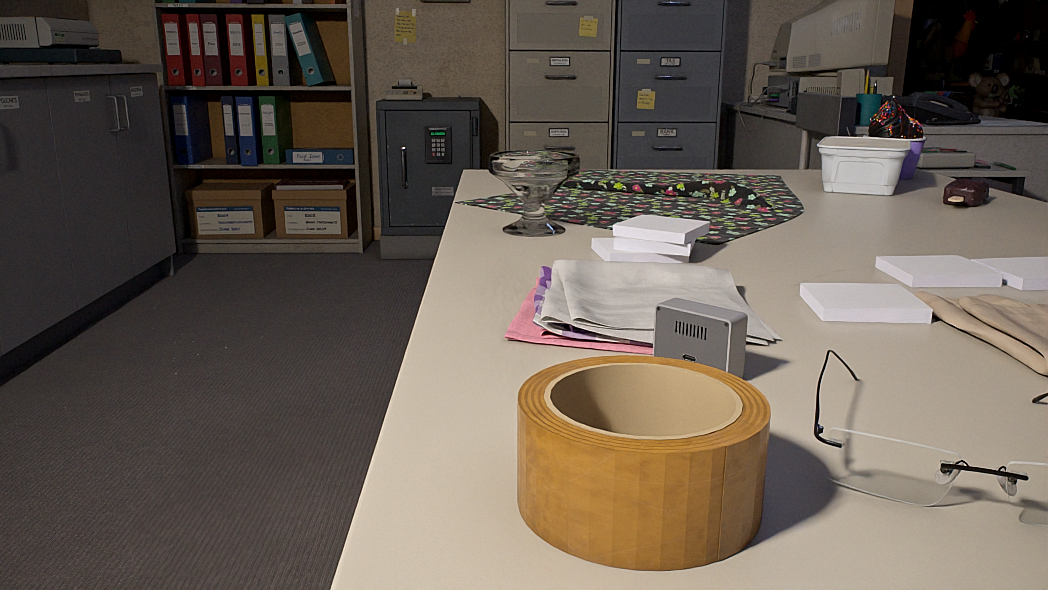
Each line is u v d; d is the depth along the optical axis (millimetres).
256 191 4061
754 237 895
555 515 320
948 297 649
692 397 375
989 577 306
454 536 331
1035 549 324
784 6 4212
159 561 1594
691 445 303
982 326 572
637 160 3759
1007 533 335
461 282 710
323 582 1532
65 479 1903
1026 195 2779
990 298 642
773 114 3470
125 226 3180
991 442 415
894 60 4285
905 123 1318
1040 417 445
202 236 4112
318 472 1940
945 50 6259
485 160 4370
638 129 3723
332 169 4330
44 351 2734
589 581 303
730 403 350
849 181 1186
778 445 411
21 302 2486
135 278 3427
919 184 1287
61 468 1954
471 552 321
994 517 347
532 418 326
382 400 2351
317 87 3920
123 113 3168
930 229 942
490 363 521
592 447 302
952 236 905
